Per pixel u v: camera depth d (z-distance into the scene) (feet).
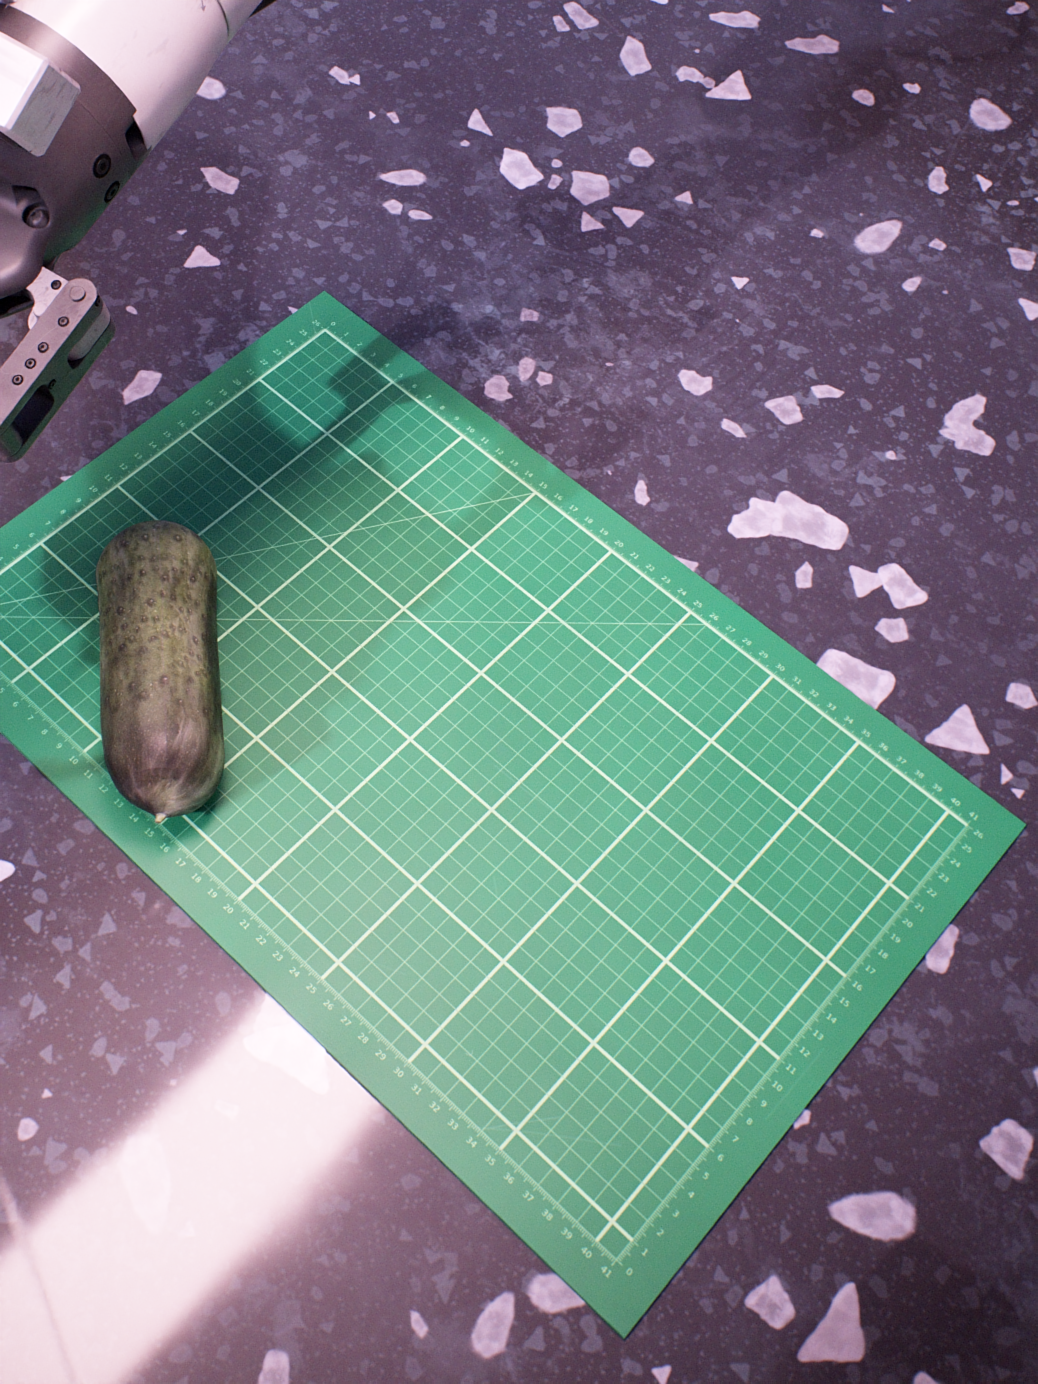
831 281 3.423
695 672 2.874
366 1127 2.421
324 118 3.586
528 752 2.766
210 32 2.030
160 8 1.968
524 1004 2.529
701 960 2.587
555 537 3.010
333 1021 2.495
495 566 2.967
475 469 3.083
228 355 3.204
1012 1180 2.443
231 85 3.624
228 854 2.630
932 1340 2.314
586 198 3.507
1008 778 2.811
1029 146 3.693
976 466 3.180
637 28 3.823
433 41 3.749
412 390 3.176
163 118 2.023
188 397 3.130
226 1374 2.230
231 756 2.725
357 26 3.760
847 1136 2.461
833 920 2.639
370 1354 2.255
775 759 2.791
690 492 3.098
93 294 1.886
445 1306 2.295
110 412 3.108
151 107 1.993
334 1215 2.351
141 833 2.640
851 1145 2.455
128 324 3.229
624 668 2.869
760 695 2.858
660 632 2.914
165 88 1.998
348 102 3.619
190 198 3.427
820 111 3.709
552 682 2.843
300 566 2.938
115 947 2.543
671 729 2.809
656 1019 2.531
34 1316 2.253
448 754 2.754
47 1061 2.441
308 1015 2.497
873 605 2.987
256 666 2.821
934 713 2.872
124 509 2.979
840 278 3.429
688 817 2.721
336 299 3.302
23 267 1.917
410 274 3.353
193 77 2.035
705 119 3.668
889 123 3.703
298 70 3.665
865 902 2.660
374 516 3.009
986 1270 2.370
